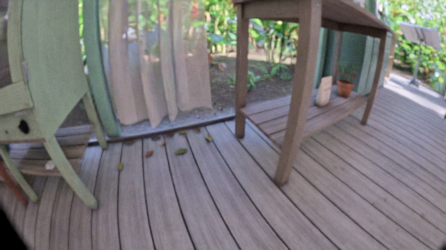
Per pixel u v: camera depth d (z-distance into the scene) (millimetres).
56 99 356
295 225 459
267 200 590
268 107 936
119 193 530
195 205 558
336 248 314
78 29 549
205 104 1139
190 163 792
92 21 621
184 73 1094
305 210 518
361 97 1060
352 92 1157
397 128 947
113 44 731
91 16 608
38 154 339
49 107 303
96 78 729
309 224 451
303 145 927
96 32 665
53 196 317
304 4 415
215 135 1034
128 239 336
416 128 873
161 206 526
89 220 332
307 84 483
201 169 758
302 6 424
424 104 1290
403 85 2078
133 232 374
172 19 842
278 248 374
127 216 434
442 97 1457
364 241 290
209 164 795
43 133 249
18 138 170
